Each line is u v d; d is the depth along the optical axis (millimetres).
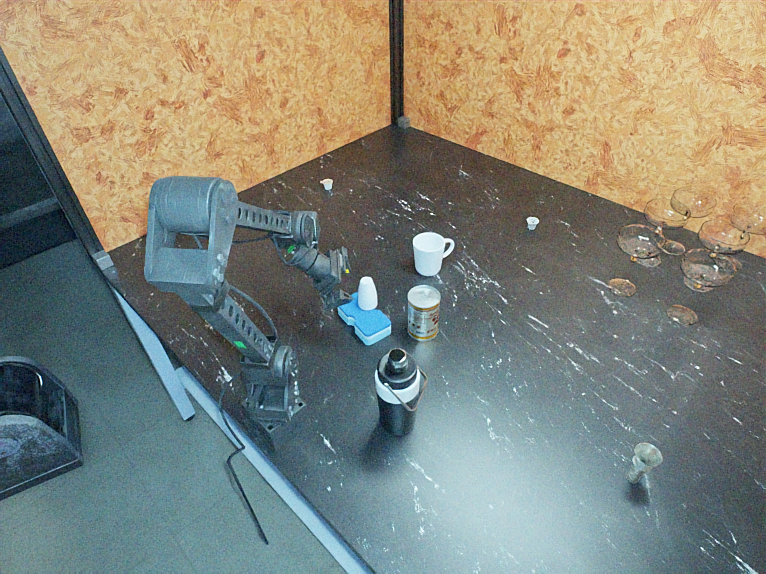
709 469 876
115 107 1263
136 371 2113
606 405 985
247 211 778
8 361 1721
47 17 1078
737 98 1189
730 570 752
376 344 1125
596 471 880
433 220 1501
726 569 753
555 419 964
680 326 1142
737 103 1194
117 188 1363
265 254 1394
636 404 984
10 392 1624
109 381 2076
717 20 1141
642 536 794
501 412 979
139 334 1567
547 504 838
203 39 1344
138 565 1524
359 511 838
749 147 1222
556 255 1355
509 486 864
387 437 944
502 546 789
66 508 1666
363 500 853
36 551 1561
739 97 1185
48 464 1704
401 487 868
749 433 928
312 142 1793
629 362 1066
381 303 1228
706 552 773
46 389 1859
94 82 1203
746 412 963
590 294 1232
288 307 1226
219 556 1538
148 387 2047
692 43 1199
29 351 2217
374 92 1900
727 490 847
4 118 4342
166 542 1574
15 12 1035
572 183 1628
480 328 1154
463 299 1231
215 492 1697
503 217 1503
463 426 958
